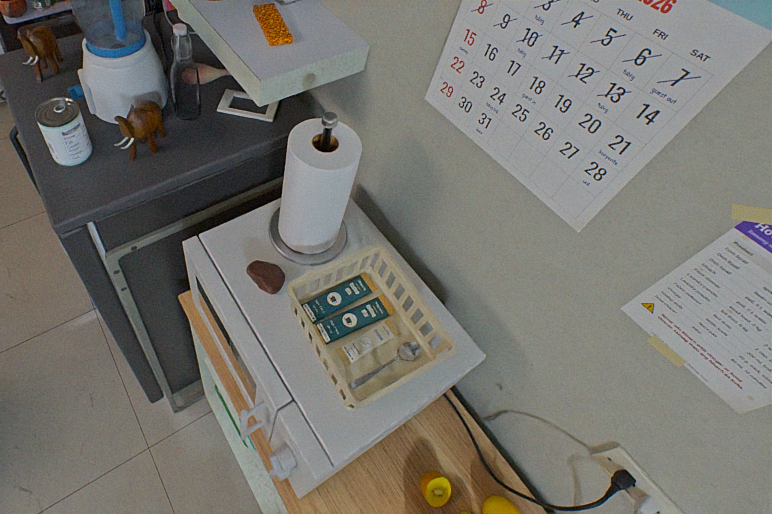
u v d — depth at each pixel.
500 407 0.896
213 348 0.992
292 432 0.661
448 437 0.905
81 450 1.601
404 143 0.855
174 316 1.243
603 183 0.552
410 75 0.775
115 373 1.771
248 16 0.869
